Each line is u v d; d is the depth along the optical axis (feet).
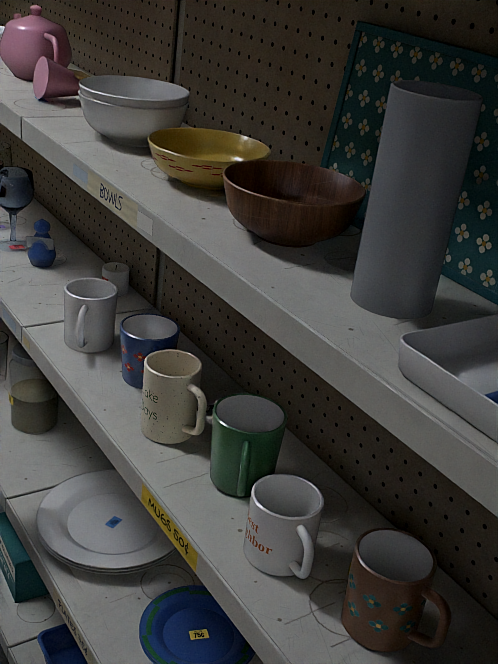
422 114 2.160
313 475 3.581
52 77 4.188
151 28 4.414
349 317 2.381
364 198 3.052
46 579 4.440
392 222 2.302
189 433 3.601
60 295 4.858
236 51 3.785
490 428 1.862
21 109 4.091
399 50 2.875
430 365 1.983
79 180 3.474
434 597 2.612
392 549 2.856
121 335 3.959
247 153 3.488
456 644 2.820
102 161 3.466
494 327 2.286
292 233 2.697
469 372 2.145
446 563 3.141
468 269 2.678
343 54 3.186
